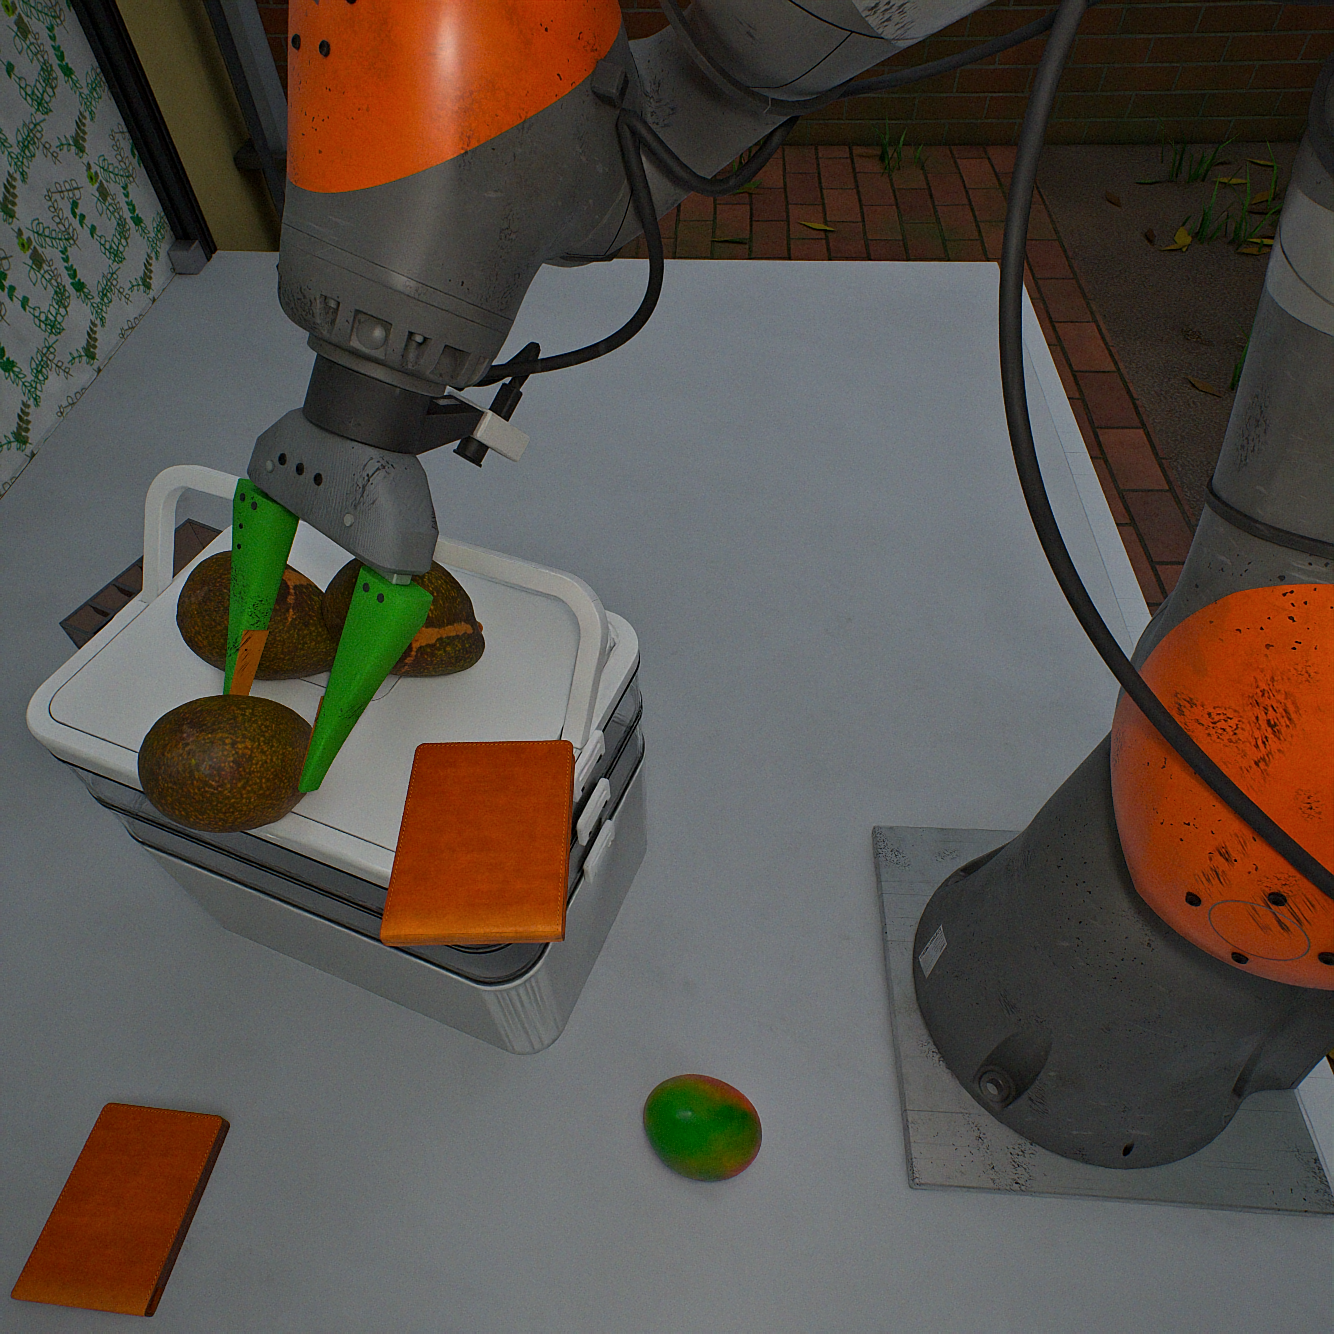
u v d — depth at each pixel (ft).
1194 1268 1.997
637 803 2.341
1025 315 4.458
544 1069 2.263
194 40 5.881
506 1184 2.107
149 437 3.909
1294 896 1.125
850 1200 2.079
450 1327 1.943
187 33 5.805
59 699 1.841
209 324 4.475
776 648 3.120
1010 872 1.999
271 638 1.691
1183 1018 1.705
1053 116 11.080
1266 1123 2.130
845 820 2.693
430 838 1.577
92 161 4.153
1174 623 1.203
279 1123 2.196
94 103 4.163
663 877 2.584
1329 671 1.025
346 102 1.134
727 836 2.664
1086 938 1.760
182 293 4.662
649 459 3.781
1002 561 3.373
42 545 3.488
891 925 2.436
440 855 1.556
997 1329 1.931
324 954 2.257
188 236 4.794
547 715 1.800
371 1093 2.234
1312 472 0.996
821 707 2.958
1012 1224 2.048
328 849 1.624
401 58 1.096
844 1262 2.005
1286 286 0.985
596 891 2.209
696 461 3.769
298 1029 2.333
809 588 3.299
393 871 1.539
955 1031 2.163
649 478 3.703
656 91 1.345
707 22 1.010
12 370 3.711
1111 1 10.205
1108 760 1.815
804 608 3.236
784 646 3.125
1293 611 1.038
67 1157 2.161
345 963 2.242
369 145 1.146
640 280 4.707
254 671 1.647
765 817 2.703
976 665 3.061
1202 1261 2.005
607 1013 2.346
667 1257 2.014
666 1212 2.068
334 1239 2.046
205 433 3.923
